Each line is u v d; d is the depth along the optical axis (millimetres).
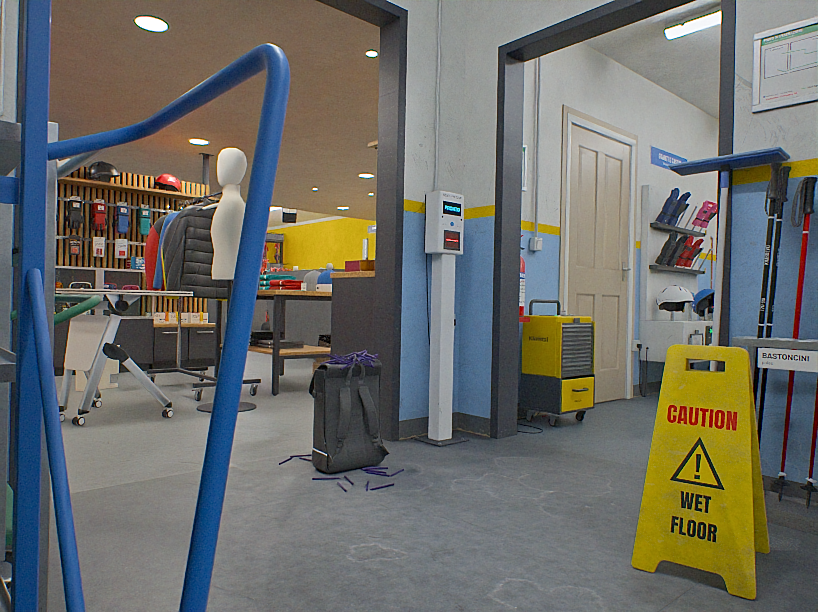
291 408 3940
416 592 1459
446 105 3295
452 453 2835
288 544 1731
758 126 2245
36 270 858
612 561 1662
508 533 1851
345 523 1906
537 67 3849
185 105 813
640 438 3251
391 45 3098
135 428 3233
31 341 863
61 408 3360
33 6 859
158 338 5910
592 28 2857
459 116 3366
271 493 2188
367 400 2543
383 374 3102
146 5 3314
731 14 2316
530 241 3809
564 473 2533
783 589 1516
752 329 2249
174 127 5656
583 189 4241
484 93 3277
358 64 4071
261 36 3672
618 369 4599
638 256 4783
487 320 3234
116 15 3439
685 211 4936
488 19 3264
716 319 2214
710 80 4837
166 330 5962
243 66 678
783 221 2177
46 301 961
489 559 1658
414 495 2200
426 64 3189
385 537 1798
